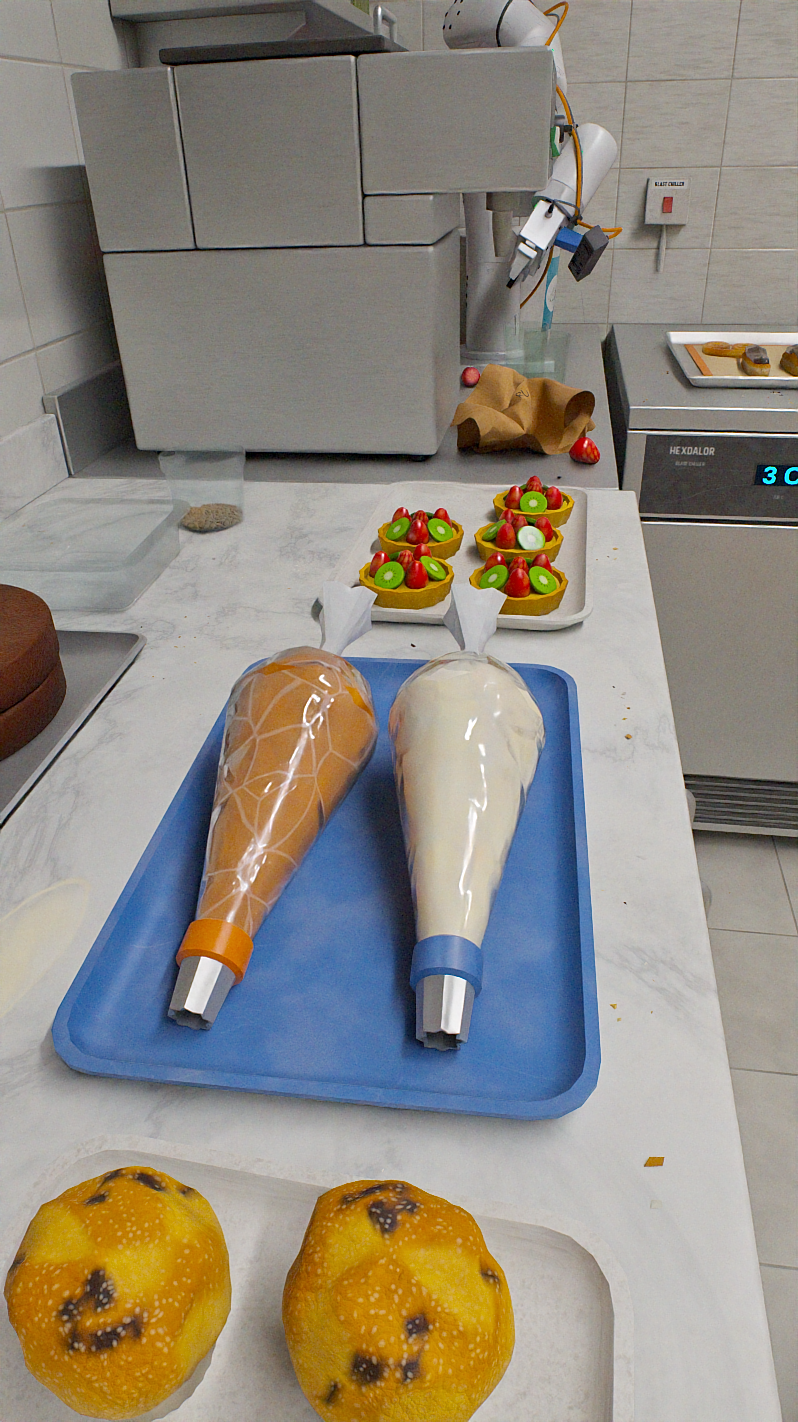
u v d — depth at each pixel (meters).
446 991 0.387
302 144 0.944
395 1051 0.392
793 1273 1.129
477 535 0.850
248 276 1.026
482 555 0.843
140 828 0.531
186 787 0.535
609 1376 0.272
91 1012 0.407
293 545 0.903
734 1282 0.309
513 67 0.878
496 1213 0.315
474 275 1.506
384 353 1.047
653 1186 0.339
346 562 0.820
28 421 1.058
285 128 0.939
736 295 1.874
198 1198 0.291
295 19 1.197
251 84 0.922
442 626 0.741
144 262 1.036
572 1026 0.392
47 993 0.428
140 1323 0.244
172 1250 0.262
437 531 0.846
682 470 1.373
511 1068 0.382
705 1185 0.339
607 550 0.868
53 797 0.560
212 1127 0.366
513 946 0.441
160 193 0.993
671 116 1.725
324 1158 0.353
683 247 1.843
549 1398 0.279
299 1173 0.330
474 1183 0.343
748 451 1.341
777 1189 1.224
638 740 0.593
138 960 0.439
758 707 1.569
